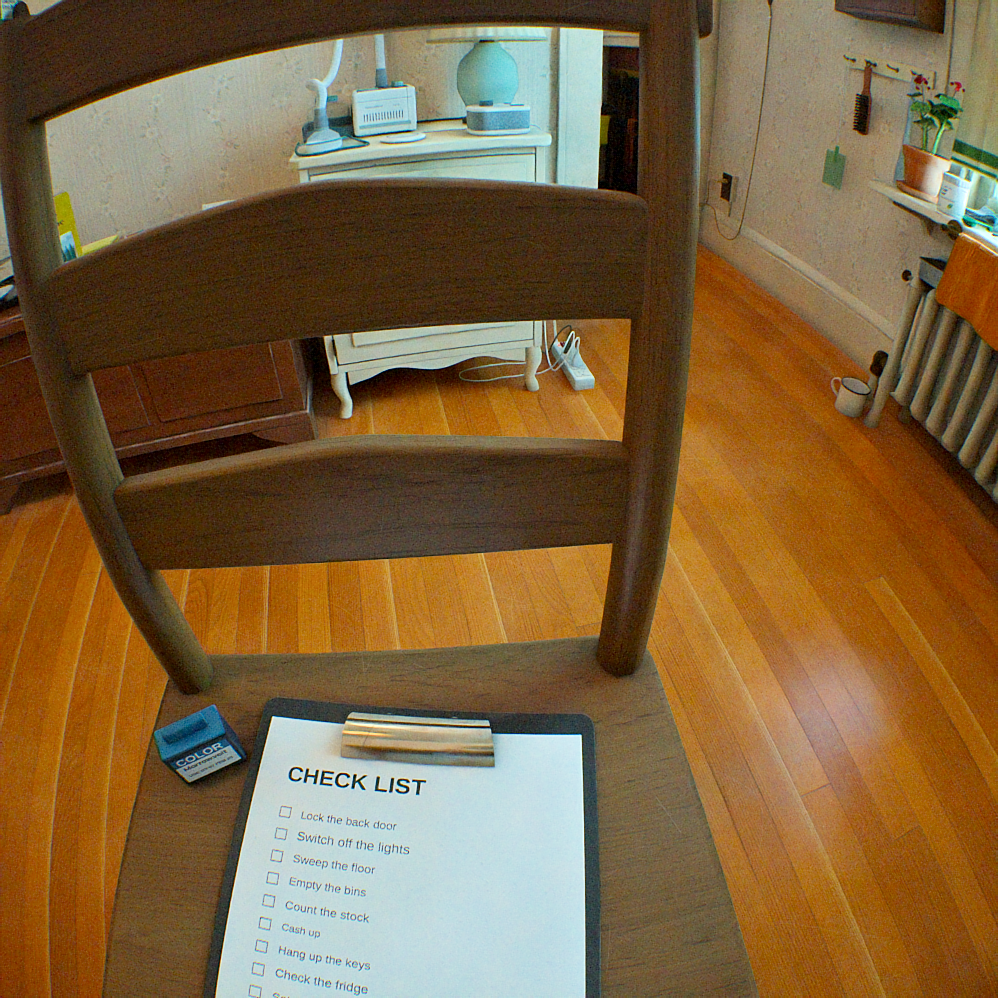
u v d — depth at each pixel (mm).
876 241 1473
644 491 323
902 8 903
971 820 663
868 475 1282
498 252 255
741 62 1783
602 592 1049
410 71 1256
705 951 269
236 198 1365
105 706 844
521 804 343
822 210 1669
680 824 333
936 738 784
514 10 194
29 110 178
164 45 179
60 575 1057
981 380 1040
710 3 193
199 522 315
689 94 214
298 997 243
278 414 1264
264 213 232
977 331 944
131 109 1099
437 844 323
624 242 256
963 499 1218
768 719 849
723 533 1150
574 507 332
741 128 1945
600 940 278
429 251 251
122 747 791
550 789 351
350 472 307
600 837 330
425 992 253
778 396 1524
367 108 1110
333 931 277
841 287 1688
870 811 712
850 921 591
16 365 980
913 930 556
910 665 896
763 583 1054
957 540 1117
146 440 1210
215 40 184
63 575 1058
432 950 273
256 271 246
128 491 300
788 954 573
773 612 1004
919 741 785
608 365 1622
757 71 1718
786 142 1724
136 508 306
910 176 1071
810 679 897
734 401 1499
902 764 761
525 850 321
